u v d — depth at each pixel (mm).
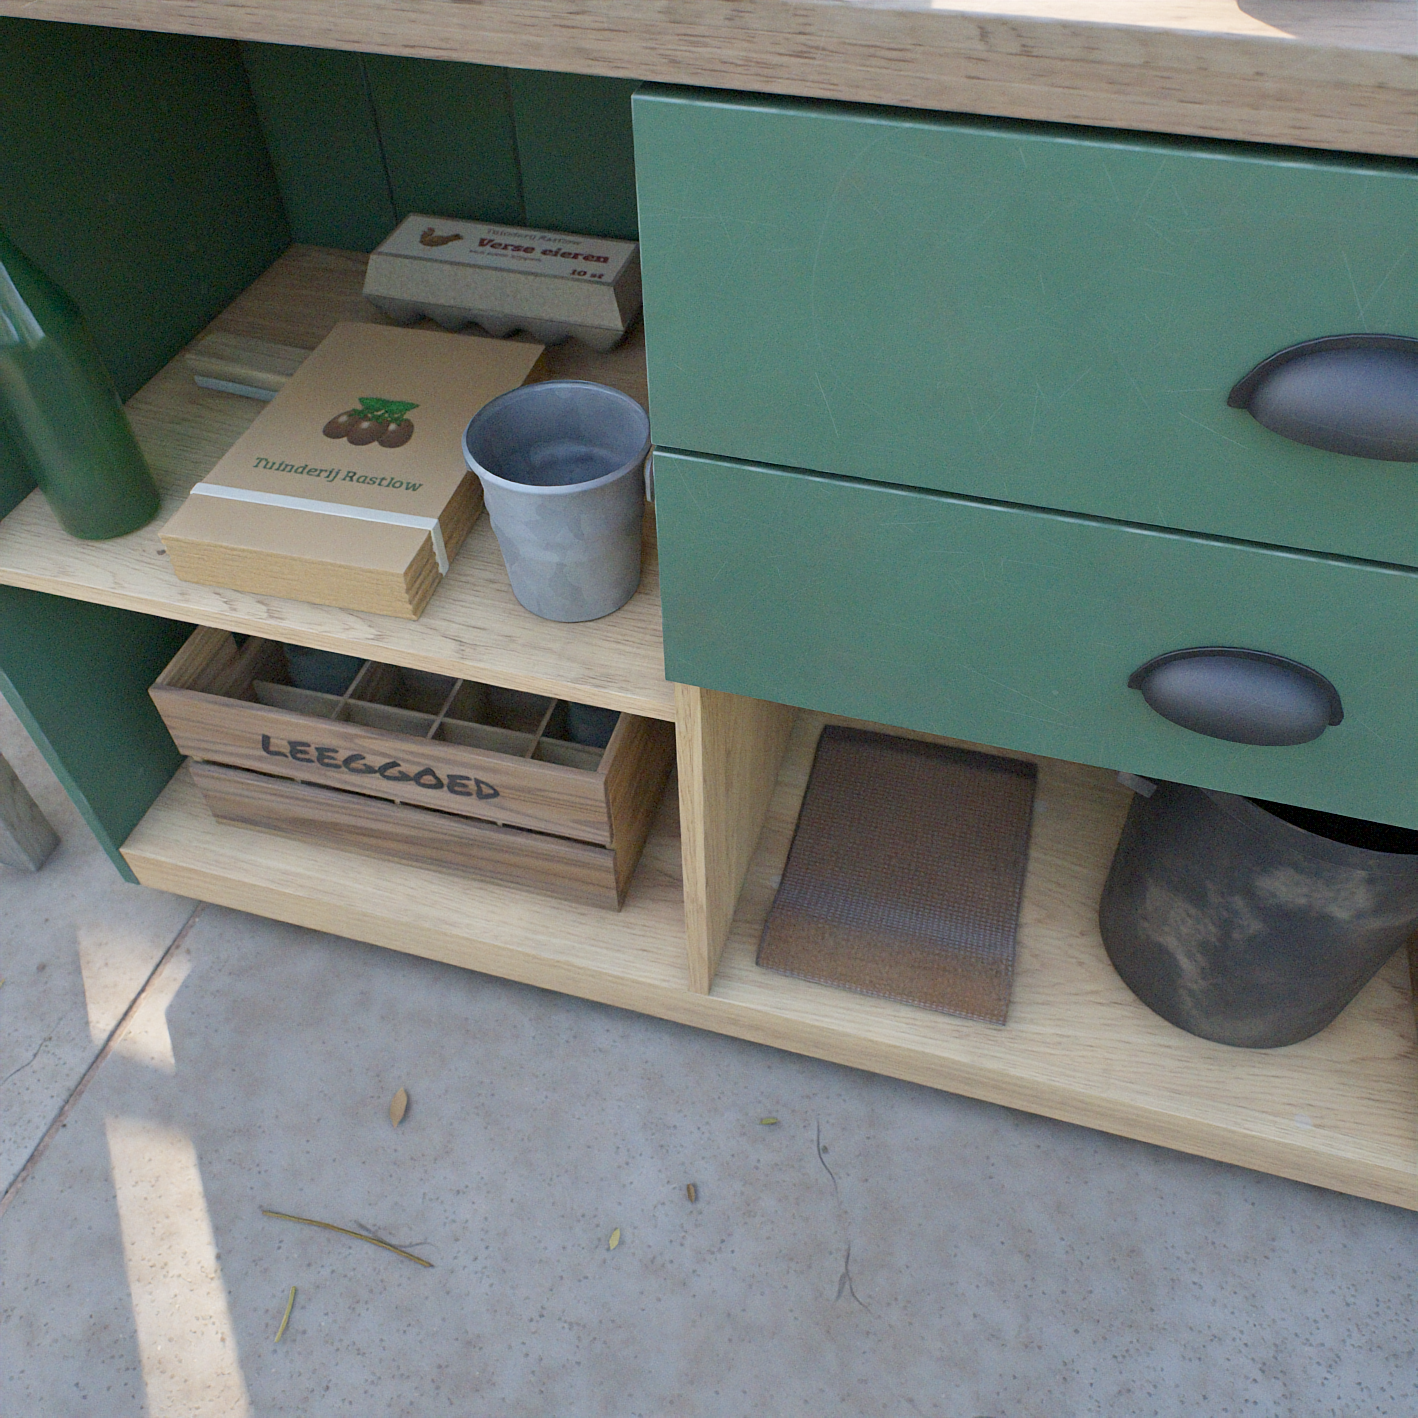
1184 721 605
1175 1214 1028
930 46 437
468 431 805
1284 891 840
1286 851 812
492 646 845
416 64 1070
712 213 506
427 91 1085
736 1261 1007
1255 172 438
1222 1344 961
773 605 660
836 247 502
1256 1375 946
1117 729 655
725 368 559
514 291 1061
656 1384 946
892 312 516
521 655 839
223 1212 1039
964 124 458
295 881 1134
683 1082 1113
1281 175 436
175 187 1059
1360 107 414
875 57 445
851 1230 1023
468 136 1105
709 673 714
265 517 872
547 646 844
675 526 638
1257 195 443
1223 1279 993
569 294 1049
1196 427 516
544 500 765
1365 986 1048
